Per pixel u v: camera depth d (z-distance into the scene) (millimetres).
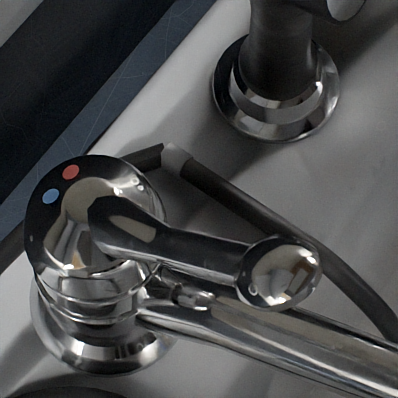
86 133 575
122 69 591
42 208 442
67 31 520
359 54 575
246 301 368
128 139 554
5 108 509
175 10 606
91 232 433
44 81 527
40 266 444
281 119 550
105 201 435
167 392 504
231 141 555
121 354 501
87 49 548
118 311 465
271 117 549
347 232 555
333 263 518
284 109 546
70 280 439
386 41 578
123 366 503
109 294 444
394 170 574
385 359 402
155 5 588
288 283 356
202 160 551
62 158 570
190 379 507
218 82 564
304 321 424
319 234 538
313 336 419
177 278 463
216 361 511
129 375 507
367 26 582
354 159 551
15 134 531
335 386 414
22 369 509
